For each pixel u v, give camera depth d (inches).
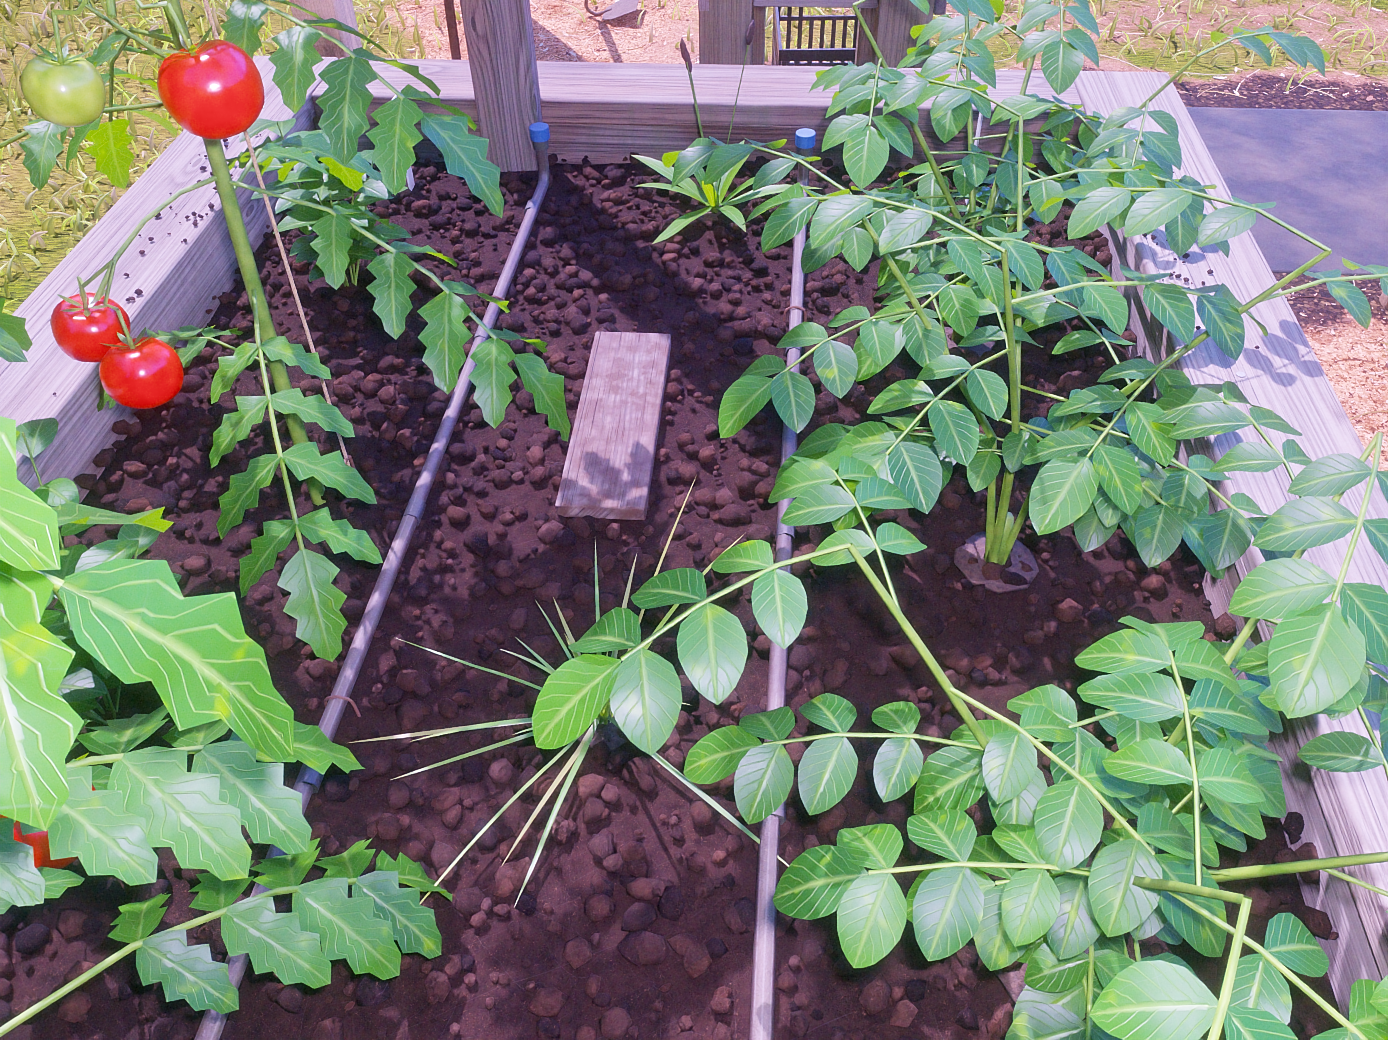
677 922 32.18
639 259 58.21
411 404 49.97
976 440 28.31
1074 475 28.22
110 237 53.42
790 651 39.43
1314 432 41.60
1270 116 112.57
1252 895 32.01
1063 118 44.50
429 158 66.61
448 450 47.00
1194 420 27.40
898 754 25.15
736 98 57.30
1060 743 24.88
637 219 61.28
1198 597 40.97
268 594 41.44
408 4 139.03
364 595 41.62
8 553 10.21
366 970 27.69
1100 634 39.17
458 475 46.42
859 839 23.57
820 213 27.70
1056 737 23.15
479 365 37.86
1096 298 28.18
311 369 36.98
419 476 45.14
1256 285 48.76
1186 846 22.32
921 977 31.04
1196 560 43.51
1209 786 18.37
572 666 21.07
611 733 36.65
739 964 31.23
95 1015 30.72
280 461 34.87
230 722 13.35
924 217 26.81
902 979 30.99
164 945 24.53
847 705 26.48
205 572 42.60
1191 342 30.74
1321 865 22.76
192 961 24.65
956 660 38.43
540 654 39.03
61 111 28.96
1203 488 32.88
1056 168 47.12
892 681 38.52
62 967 31.66
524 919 32.44
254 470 35.06
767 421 48.69
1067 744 24.92
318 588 34.36
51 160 33.44
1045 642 39.65
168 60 29.25
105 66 120.46
